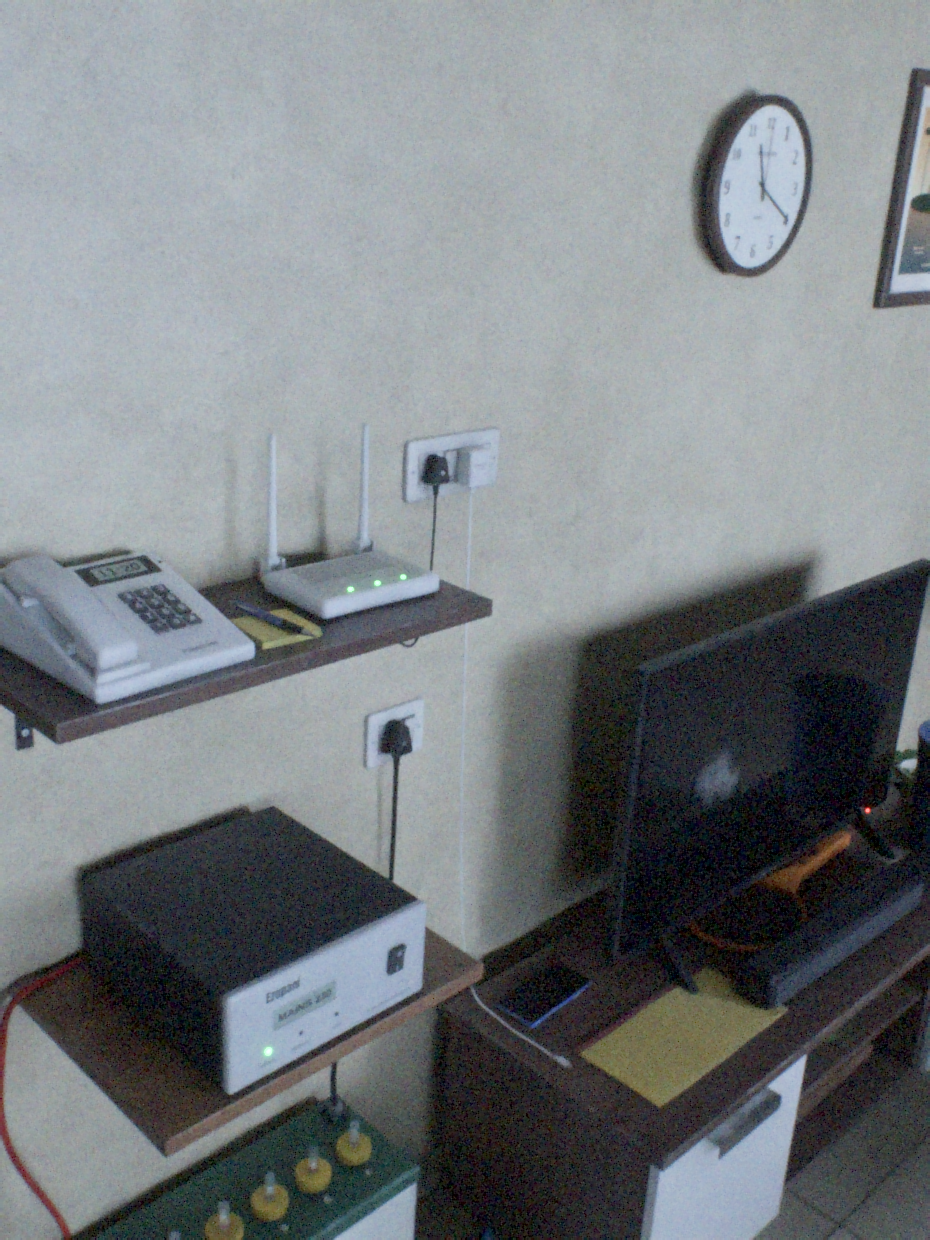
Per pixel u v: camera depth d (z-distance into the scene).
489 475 1.835
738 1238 2.049
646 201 1.918
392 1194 1.799
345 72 1.476
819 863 2.450
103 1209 1.729
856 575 2.770
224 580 1.565
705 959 2.172
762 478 2.381
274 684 1.672
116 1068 1.386
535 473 1.919
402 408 1.690
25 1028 1.549
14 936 1.499
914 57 2.328
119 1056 1.404
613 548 2.114
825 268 2.324
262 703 1.667
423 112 1.573
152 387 1.417
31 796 1.460
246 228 1.443
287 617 1.439
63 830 1.504
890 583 2.350
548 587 2.021
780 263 2.217
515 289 1.775
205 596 1.516
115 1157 1.717
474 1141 2.063
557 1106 1.895
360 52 1.483
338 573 1.535
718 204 1.976
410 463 1.717
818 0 2.075
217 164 1.394
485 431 1.803
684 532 2.249
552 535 1.991
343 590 1.479
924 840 2.507
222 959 1.364
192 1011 1.363
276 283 1.493
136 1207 1.773
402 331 1.651
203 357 1.452
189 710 1.585
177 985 1.375
